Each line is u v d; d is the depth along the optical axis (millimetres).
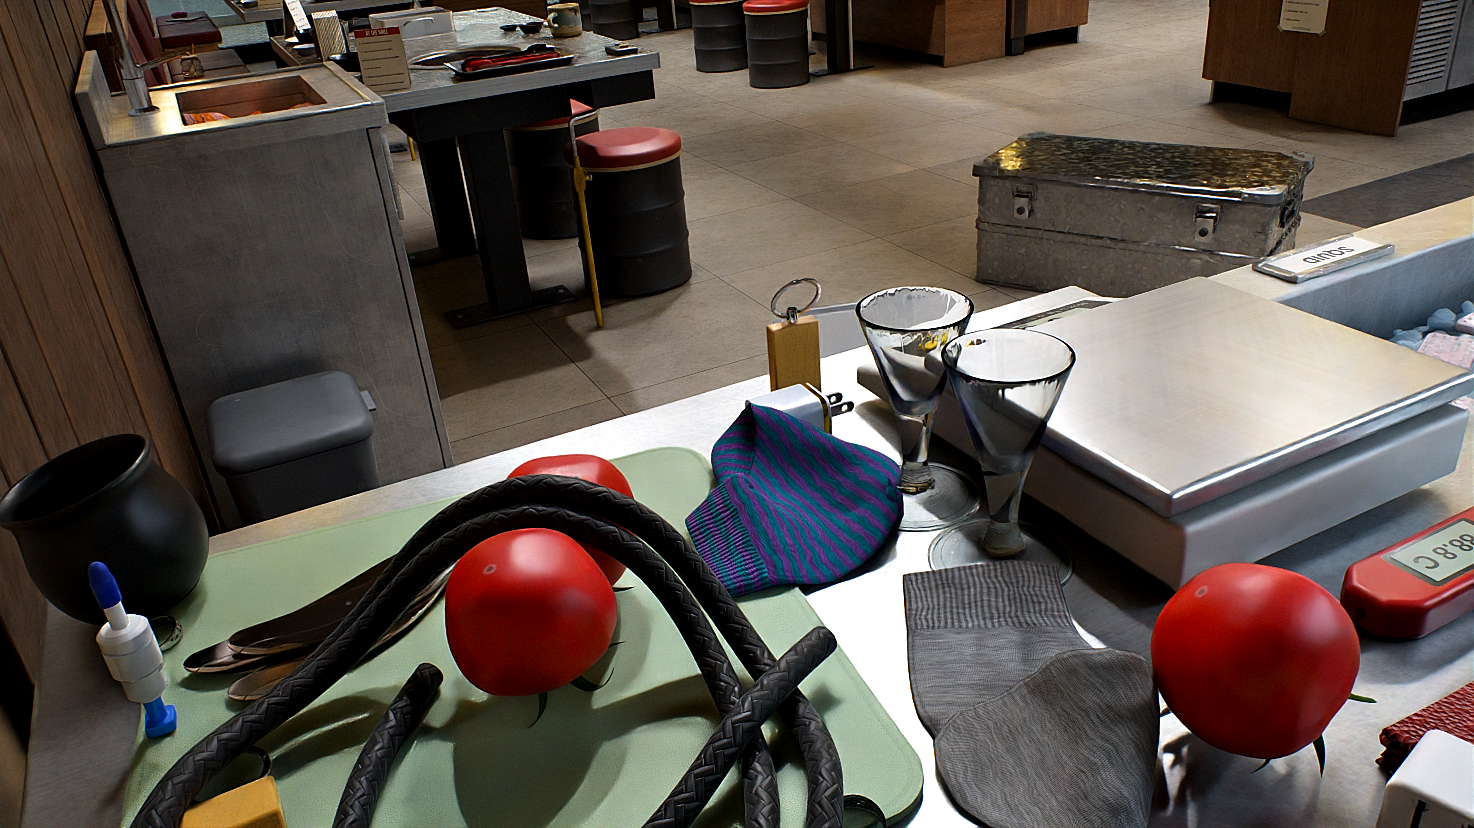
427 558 418
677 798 351
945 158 4486
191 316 1823
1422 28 4153
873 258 3485
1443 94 4806
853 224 3808
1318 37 4433
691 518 505
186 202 1755
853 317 2218
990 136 4750
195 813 356
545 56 2742
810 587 476
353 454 1711
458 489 575
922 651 429
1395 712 386
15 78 1148
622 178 3169
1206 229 2759
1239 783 363
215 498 2047
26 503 475
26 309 821
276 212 1822
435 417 2093
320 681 405
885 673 424
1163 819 352
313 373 1952
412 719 405
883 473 510
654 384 2777
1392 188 3715
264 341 1892
